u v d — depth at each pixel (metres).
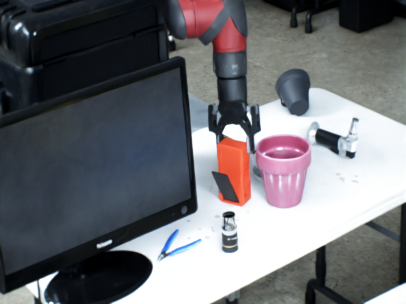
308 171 2.613
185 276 2.207
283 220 2.397
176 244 2.330
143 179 2.165
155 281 2.196
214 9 2.355
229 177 2.462
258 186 2.557
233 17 2.365
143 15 2.253
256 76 5.031
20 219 2.003
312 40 5.446
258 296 3.316
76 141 2.045
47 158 2.012
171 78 2.155
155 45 2.294
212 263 2.247
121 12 2.206
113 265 2.223
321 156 2.685
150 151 2.161
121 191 2.137
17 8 2.163
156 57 2.305
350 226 2.423
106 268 2.212
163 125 2.168
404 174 2.564
